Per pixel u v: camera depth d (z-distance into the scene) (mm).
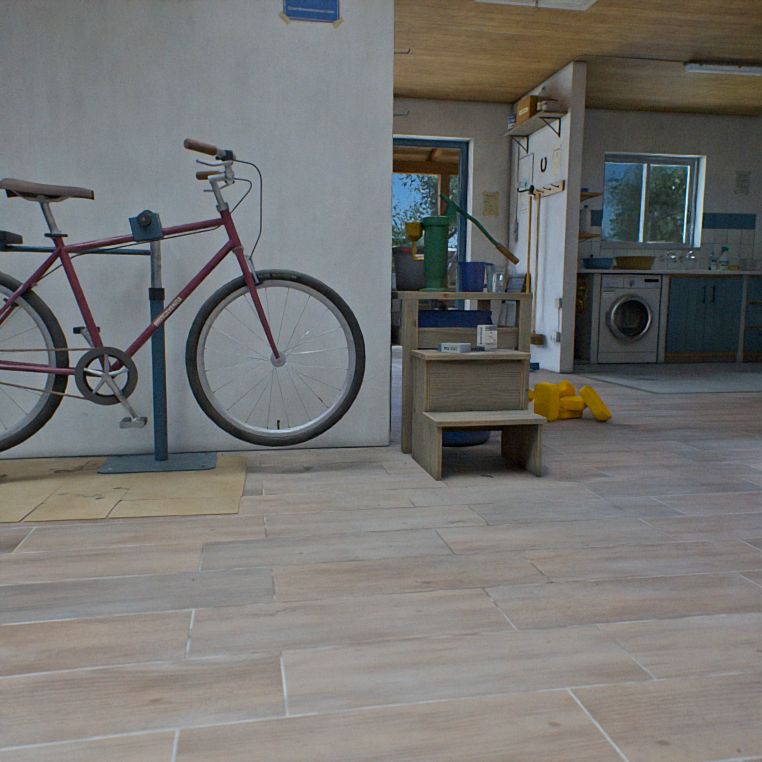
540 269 6220
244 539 1819
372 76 2763
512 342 2863
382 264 2857
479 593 1500
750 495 2277
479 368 2566
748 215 7403
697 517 2041
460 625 1355
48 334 2268
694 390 4851
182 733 1020
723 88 6327
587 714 1075
